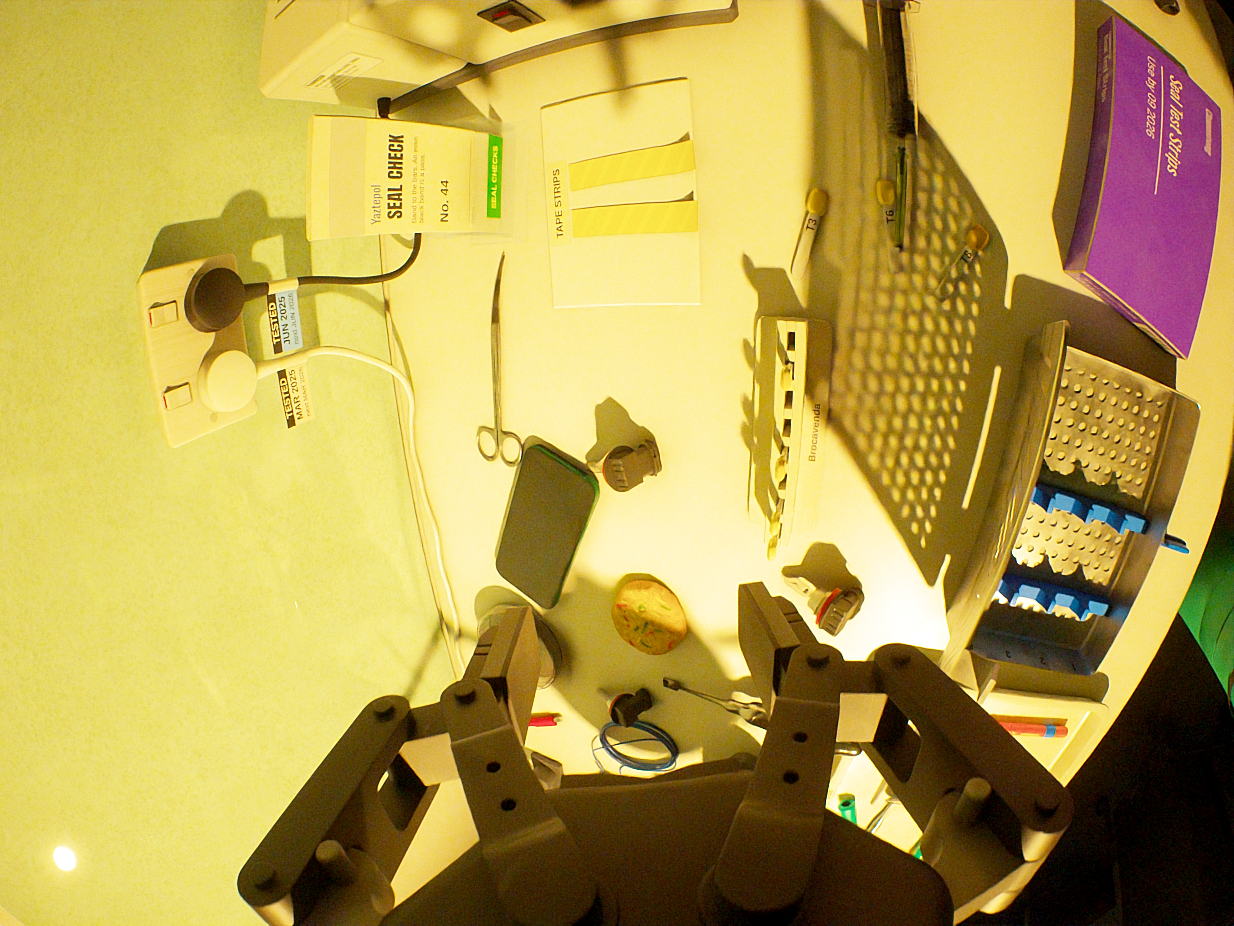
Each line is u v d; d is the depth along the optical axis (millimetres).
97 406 189
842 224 232
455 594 526
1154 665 758
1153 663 760
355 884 58
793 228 246
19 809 101
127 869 179
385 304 415
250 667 327
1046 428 100
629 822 65
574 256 311
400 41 193
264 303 296
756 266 266
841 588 322
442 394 419
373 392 420
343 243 347
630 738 493
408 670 518
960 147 176
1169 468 156
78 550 185
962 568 272
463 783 68
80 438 180
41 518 156
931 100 171
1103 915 886
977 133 166
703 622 388
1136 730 827
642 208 276
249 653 326
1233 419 116
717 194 257
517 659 119
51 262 129
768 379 287
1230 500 499
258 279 285
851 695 89
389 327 427
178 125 175
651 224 278
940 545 275
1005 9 110
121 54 103
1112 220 125
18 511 139
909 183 202
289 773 363
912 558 288
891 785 80
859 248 233
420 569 519
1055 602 221
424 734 93
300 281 283
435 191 271
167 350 213
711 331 296
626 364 331
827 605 299
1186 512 160
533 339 356
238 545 312
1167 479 158
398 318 408
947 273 212
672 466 347
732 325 288
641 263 293
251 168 245
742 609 135
